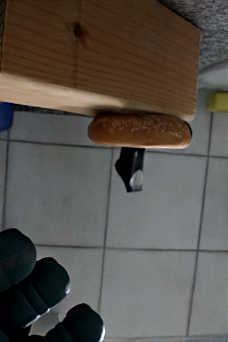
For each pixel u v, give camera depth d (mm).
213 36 345
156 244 727
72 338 102
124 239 716
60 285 102
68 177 688
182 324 753
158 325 744
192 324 756
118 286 723
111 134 277
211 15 291
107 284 719
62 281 103
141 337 741
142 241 722
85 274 710
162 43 277
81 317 105
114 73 238
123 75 245
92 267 711
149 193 715
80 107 282
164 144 275
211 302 758
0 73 175
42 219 688
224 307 764
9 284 89
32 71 189
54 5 195
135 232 718
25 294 99
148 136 270
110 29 231
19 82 186
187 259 740
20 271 89
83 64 216
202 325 760
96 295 718
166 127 273
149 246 725
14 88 202
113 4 231
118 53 239
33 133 671
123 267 721
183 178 723
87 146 688
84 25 213
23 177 676
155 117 276
